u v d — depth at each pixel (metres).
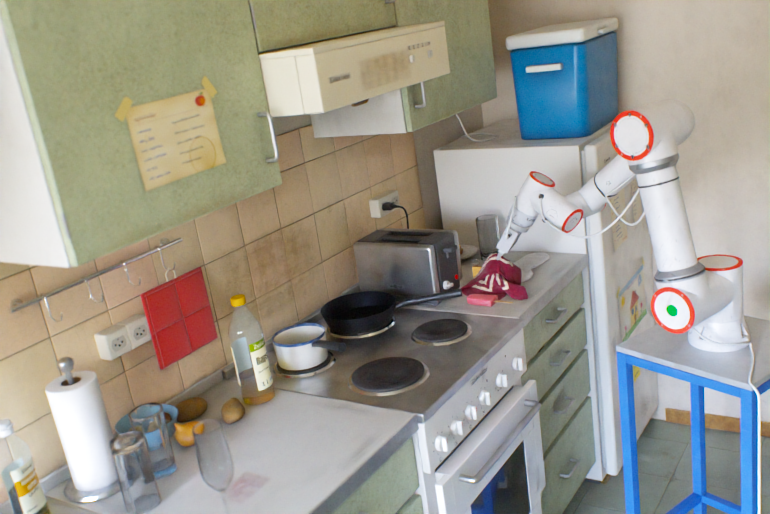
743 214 2.854
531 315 2.282
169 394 1.970
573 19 2.948
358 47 1.734
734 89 2.733
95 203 1.370
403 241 2.437
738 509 2.379
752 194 2.815
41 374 1.678
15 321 1.623
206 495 1.593
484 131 3.034
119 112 1.398
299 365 2.059
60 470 1.717
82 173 1.346
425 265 2.337
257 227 2.198
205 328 1.980
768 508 2.676
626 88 2.928
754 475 1.914
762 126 2.725
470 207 2.811
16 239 1.415
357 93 1.740
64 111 1.312
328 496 1.528
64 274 1.711
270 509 1.514
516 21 3.067
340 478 1.579
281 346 2.053
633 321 2.908
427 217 2.957
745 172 2.803
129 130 1.420
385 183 2.706
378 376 1.971
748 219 2.850
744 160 2.792
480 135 2.964
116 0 1.384
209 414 1.929
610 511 2.787
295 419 1.841
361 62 1.746
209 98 1.571
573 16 2.945
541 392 2.423
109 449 1.656
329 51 1.653
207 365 2.070
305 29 1.802
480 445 1.972
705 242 2.960
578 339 2.663
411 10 2.160
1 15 1.231
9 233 1.421
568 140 2.624
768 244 2.842
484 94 2.536
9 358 1.617
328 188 2.450
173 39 1.492
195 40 1.536
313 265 2.410
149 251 1.860
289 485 1.583
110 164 1.391
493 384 2.070
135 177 1.437
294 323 2.350
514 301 2.328
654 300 1.951
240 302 1.881
